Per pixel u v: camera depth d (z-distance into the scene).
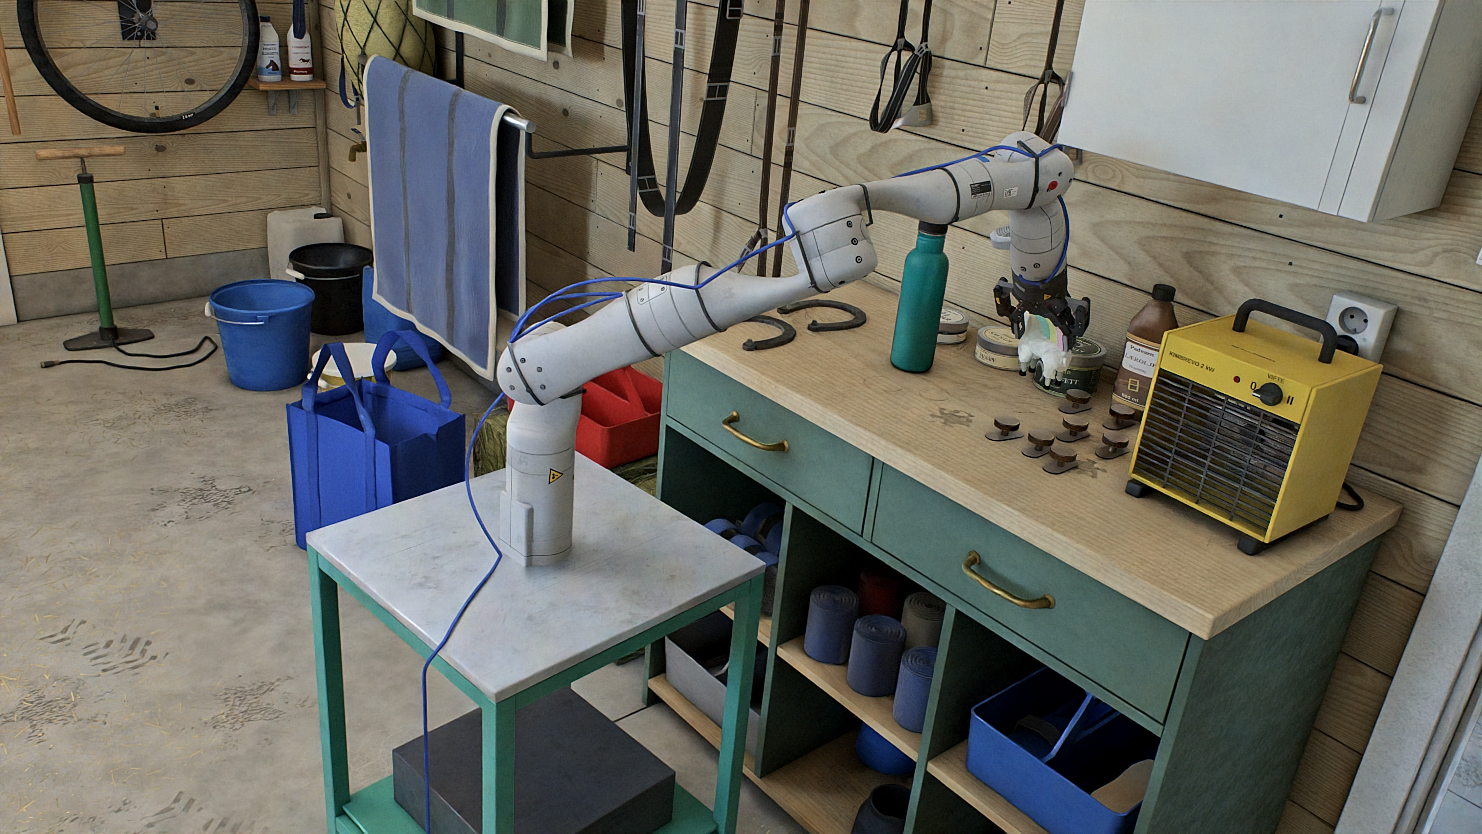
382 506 2.668
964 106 2.126
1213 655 1.438
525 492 1.575
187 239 4.229
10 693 2.328
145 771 2.168
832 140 2.397
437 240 3.125
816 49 2.379
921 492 1.708
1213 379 1.508
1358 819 1.818
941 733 1.821
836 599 2.028
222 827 2.063
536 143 3.278
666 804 1.838
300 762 2.221
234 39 4.082
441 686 2.455
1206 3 1.530
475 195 2.904
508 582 1.577
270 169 4.329
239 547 2.861
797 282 1.368
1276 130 1.495
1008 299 1.739
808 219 1.346
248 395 3.626
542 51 2.808
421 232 3.186
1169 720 1.463
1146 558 1.474
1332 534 1.578
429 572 1.582
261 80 4.116
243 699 2.367
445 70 3.593
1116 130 1.664
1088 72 1.679
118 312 4.134
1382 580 1.729
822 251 1.346
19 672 2.385
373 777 2.202
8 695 2.322
